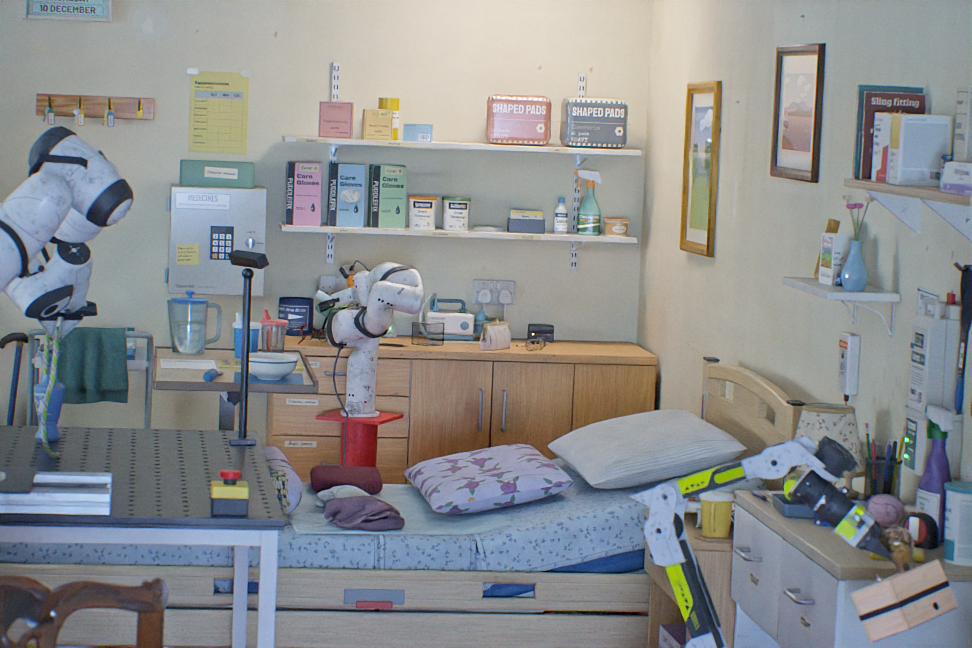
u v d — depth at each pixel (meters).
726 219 7.482
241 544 4.649
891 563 4.787
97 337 8.077
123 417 8.643
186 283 8.366
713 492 5.720
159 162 8.573
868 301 5.719
